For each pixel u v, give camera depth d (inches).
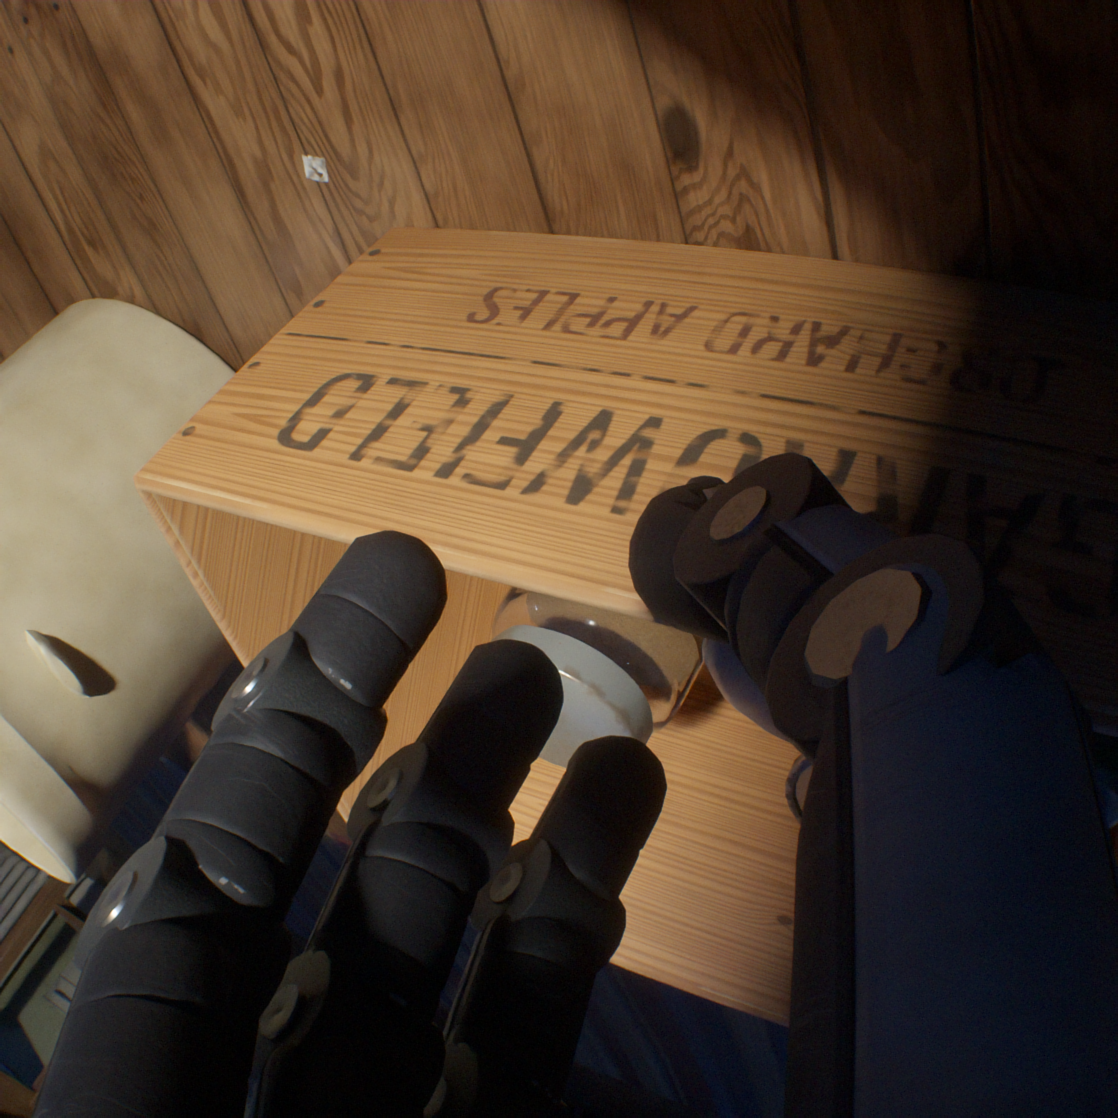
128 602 24.01
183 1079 3.18
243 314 25.15
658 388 14.89
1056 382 13.28
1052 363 13.57
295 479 15.21
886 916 2.31
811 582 3.66
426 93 17.83
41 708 22.15
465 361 16.42
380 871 4.84
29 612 22.18
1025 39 12.24
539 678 5.68
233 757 4.53
